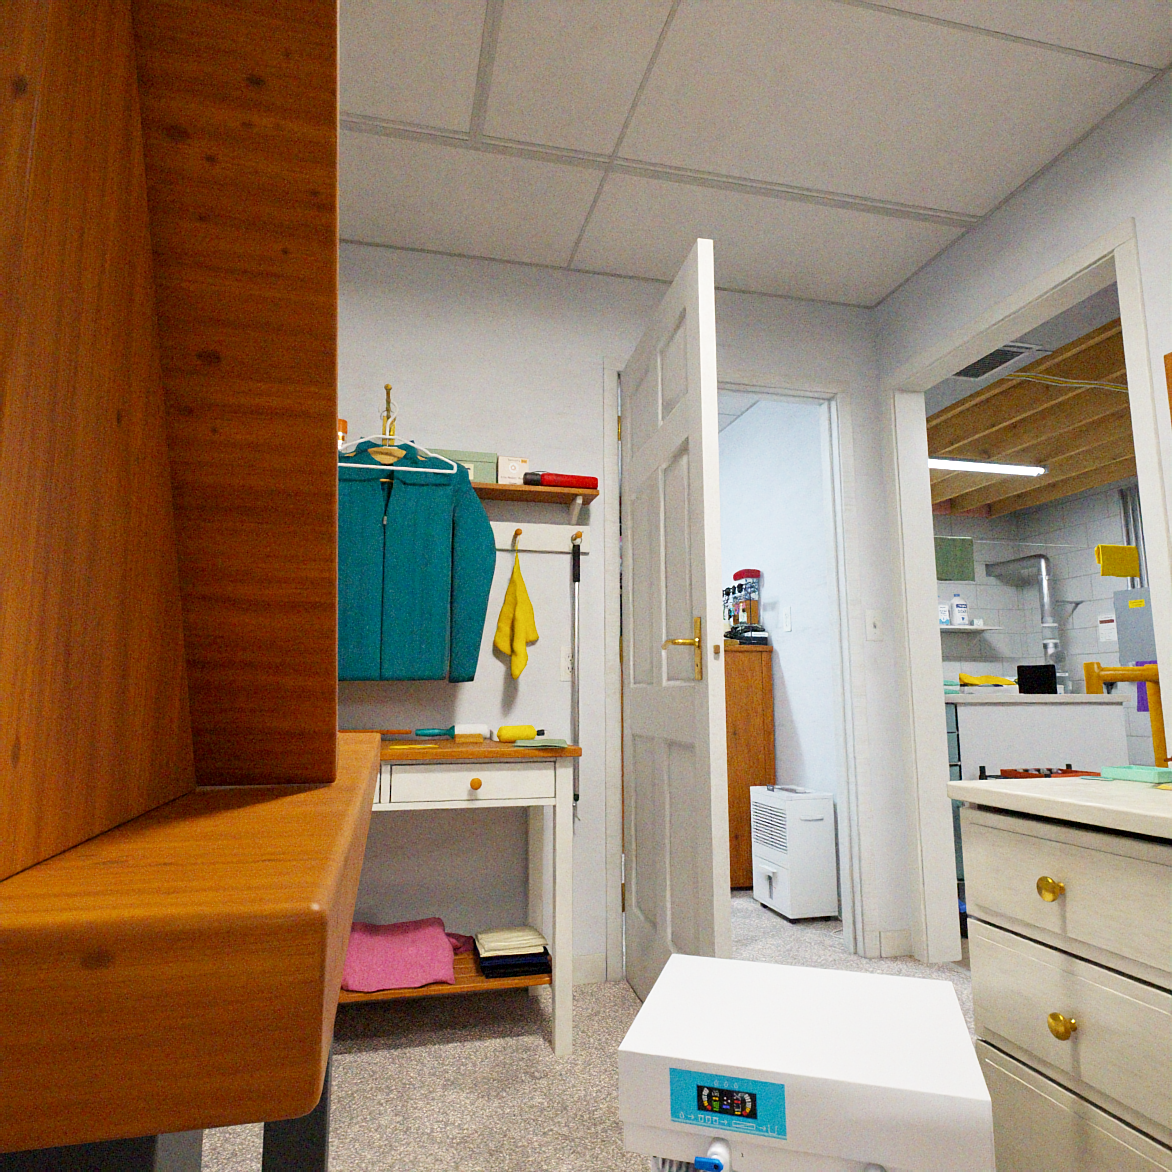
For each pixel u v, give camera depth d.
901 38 1.829
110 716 0.180
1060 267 2.205
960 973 2.562
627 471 2.656
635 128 2.117
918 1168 0.896
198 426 0.221
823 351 3.023
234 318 0.212
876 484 2.995
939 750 2.785
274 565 0.242
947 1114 0.892
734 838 3.643
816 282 2.905
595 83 1.962
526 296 2.768
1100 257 2.082
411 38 1.827
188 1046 0.111
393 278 2.664
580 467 2.725
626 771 2.565
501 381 2.702
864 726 2.825
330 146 0.201
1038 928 1.061
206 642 0.247
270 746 0.267
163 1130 0.109
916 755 2.762
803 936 2.960
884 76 1.941
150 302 0.198
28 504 0.136
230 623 0.247
